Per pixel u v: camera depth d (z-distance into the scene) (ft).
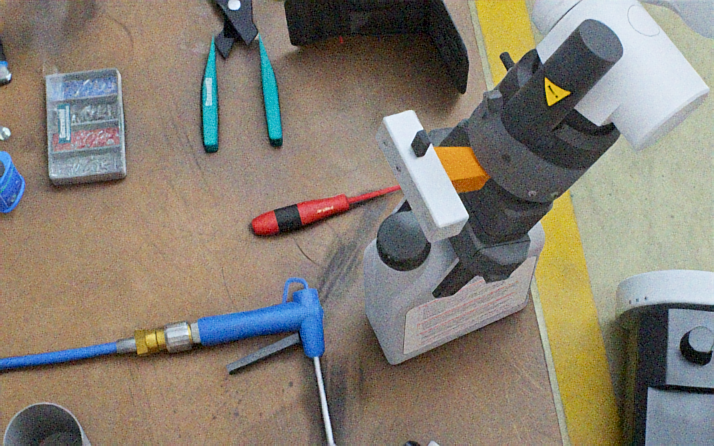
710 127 8.077
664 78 3.363
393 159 3.624
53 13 5.026
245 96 4.929
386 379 4.641
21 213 4.808
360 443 4.580
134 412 4.610
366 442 4.581
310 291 4.641
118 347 4.613
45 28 5.009
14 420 4.313
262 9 5.025
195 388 4.633
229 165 4.856
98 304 4.715
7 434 4.300
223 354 4.666
